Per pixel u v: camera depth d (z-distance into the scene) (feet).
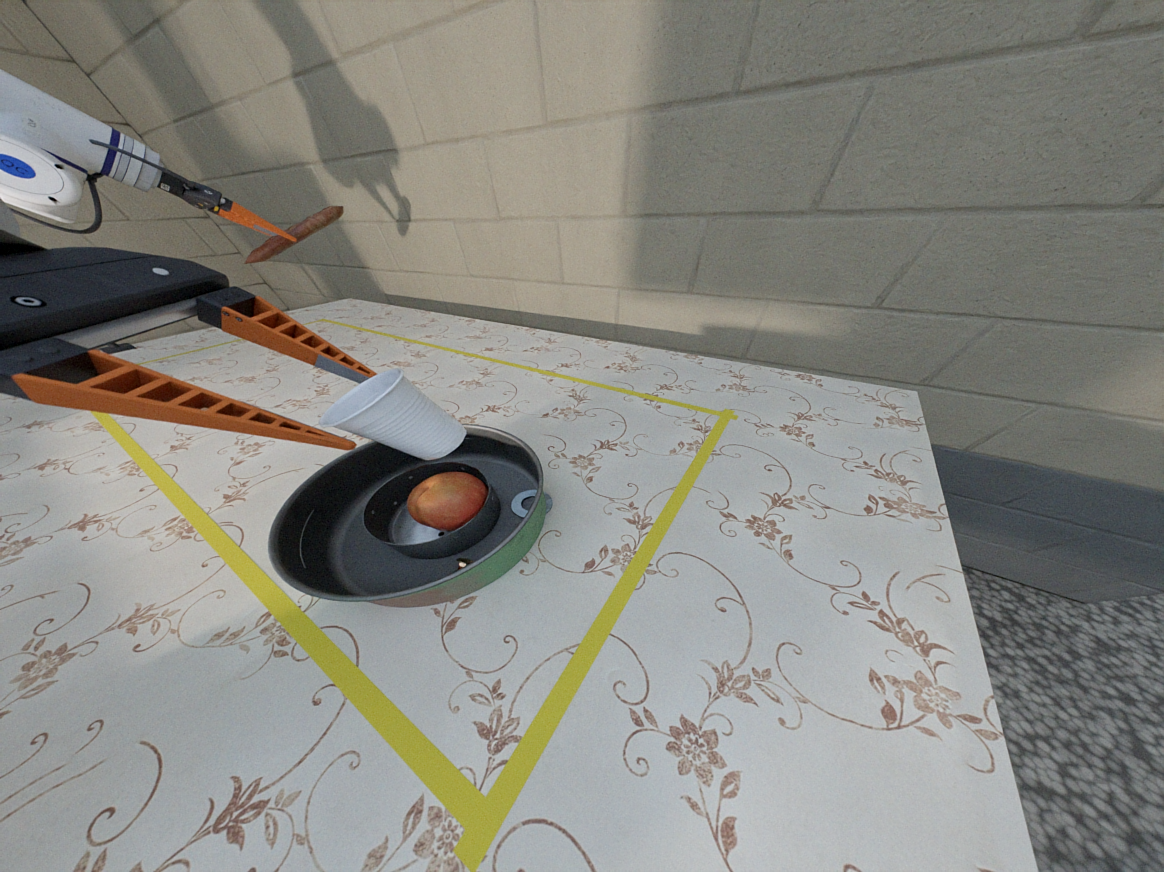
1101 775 2.267
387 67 2.443
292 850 0.597
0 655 0.885
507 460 1.433
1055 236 1.614
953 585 0.948
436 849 0.592
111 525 1.250
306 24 2.478
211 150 4.119
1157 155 1.343
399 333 3.045
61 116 1.603
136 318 0.545
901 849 0.574
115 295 0.513
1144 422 1.982
